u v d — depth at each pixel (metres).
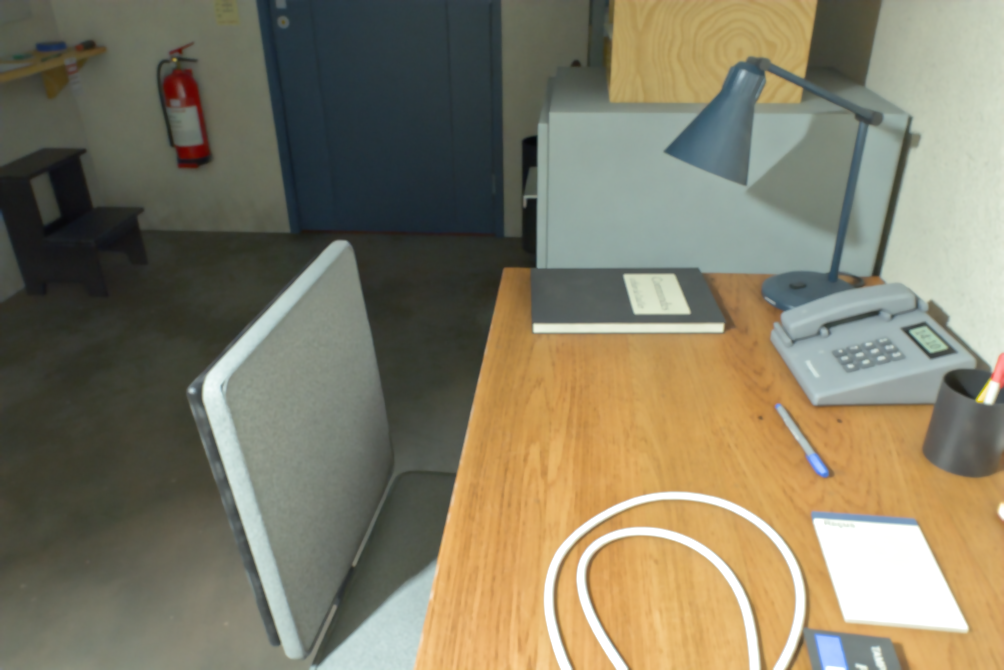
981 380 0.928
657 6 1.325
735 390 1.079
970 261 1.101
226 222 3.755
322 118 3.483
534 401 1.063
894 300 1.113
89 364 2.664
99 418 2.374
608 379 1.110
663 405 1.049
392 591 1.125
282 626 0.981
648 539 0.826
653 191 1.394
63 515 1.989
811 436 0.982
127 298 3.125
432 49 3.298
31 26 3.233
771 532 0.822
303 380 0.989
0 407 2.437
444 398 2.439
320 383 1.044
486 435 0.996
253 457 0.879
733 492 0.890
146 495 2.052
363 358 1.200
